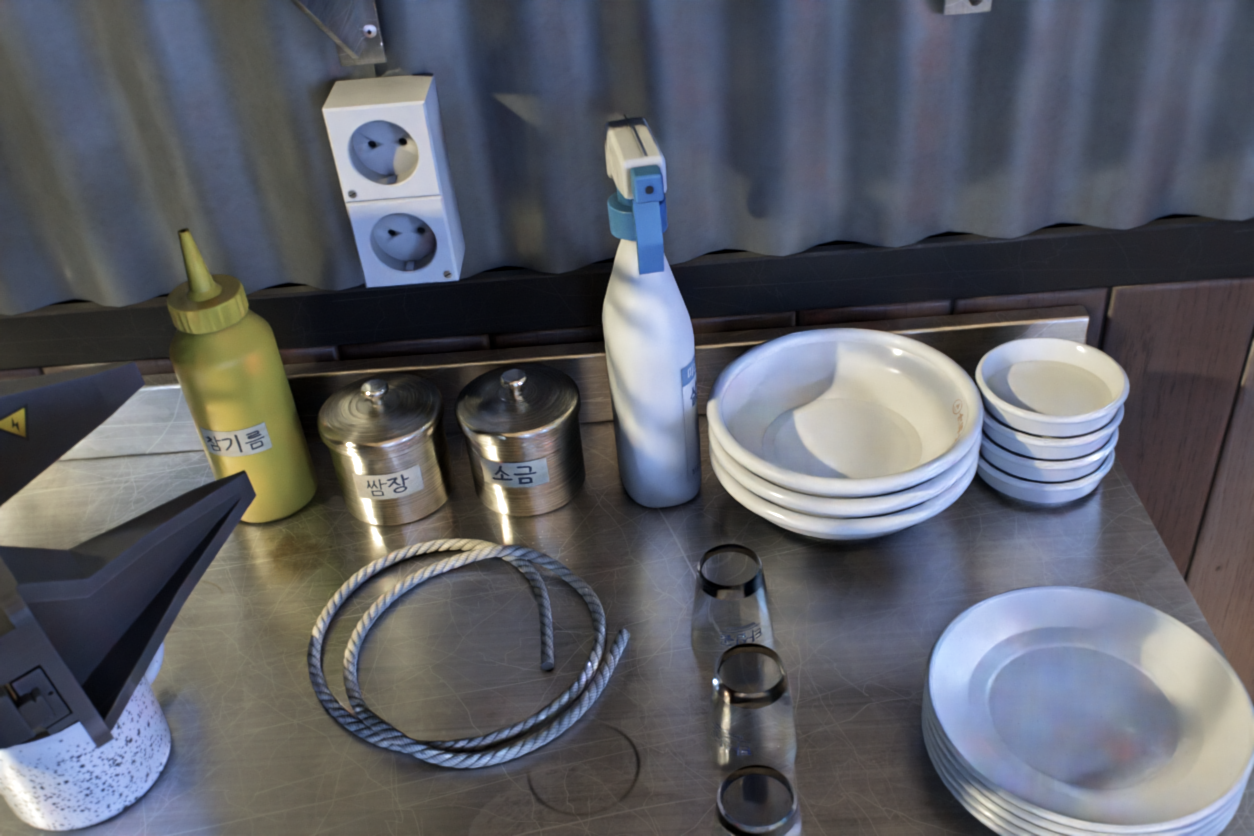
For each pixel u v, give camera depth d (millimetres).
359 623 714
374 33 709
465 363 836
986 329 823
